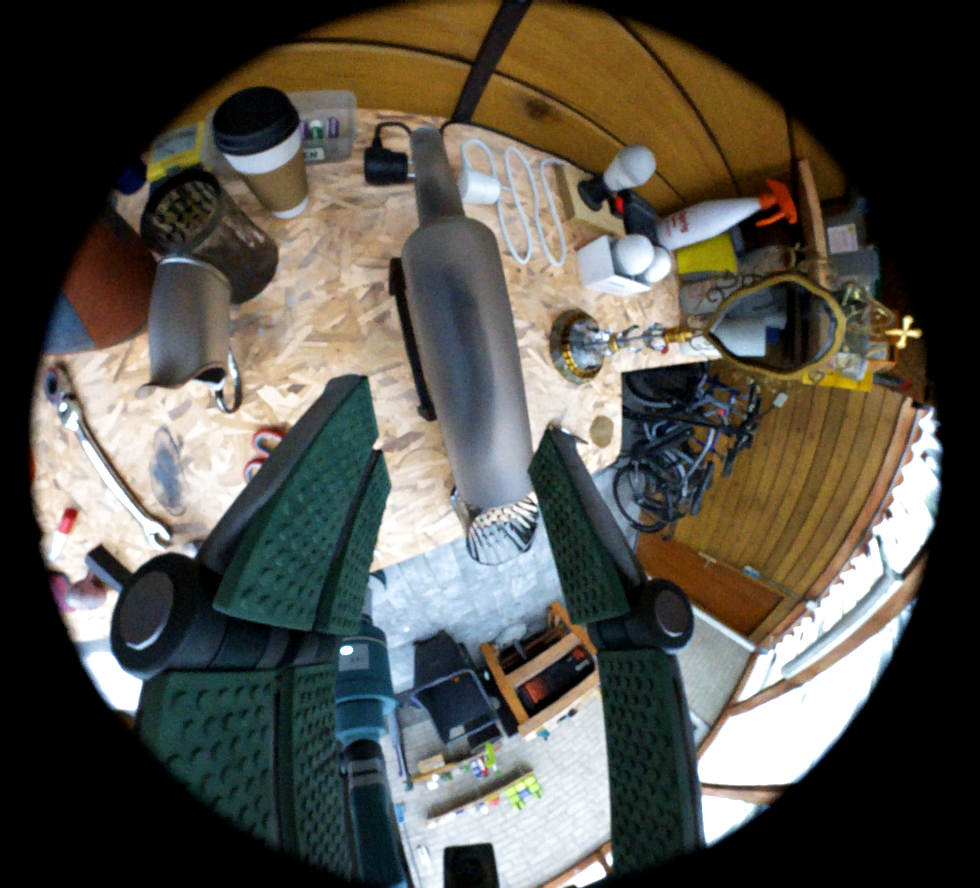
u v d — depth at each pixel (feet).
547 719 3.739
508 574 5.901
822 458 2.524
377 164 0.393
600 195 0.701
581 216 0.784
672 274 1.355
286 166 0.233
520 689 4.936
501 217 0.692
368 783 0.752
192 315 0.240
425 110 0.409
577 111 0.435
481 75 0.269
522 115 0.474
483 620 6.060
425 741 4.387
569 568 0.203
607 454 1.365
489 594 5.803
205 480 0.485
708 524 6.009
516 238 0.762
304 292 0.519
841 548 1.955
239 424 0.520
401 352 0.714
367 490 0.236
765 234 0.905
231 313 0.423
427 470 0.863
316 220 0.452
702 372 3.052
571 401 1.107
